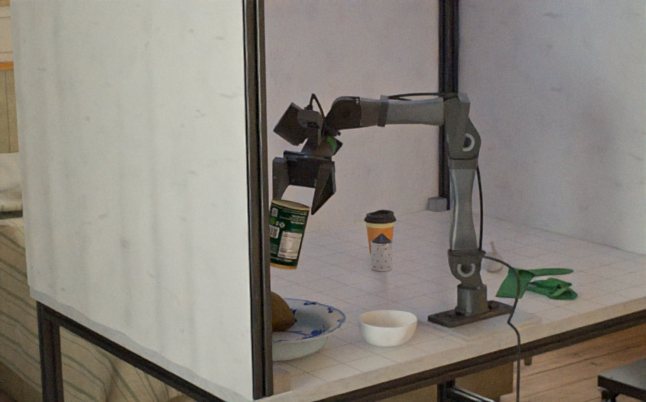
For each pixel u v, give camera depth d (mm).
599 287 3007
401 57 3682
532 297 2942
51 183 2926
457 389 3904
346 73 3580
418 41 3711
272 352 2524
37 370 3998
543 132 3518
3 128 5317
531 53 3511
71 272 2918
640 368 4332
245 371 2354
